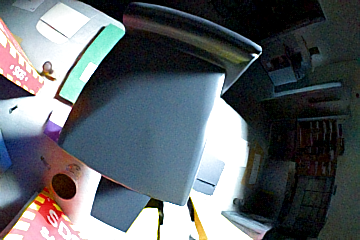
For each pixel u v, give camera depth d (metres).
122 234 0.335
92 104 0.068
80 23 0.296
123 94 0.073
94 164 0.059
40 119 0.239
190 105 0.077
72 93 0.285
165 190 0.062
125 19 0.075
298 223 1.345
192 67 0.086
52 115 0.253
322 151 1.617
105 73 0.075
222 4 1.905
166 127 0.071
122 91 0.073
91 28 0.327
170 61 0.085
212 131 0.598
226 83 0.107
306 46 1.855
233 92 2.016
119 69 0.077
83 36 0.313
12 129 0.163
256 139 0.848
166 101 0.076
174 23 0.074
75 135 0.061
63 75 0.284
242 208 0.734
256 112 2.440
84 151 0.060
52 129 0.251
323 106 1.655
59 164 0.264
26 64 0.127
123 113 0.070
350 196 0.672
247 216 0.647
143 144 0.067
